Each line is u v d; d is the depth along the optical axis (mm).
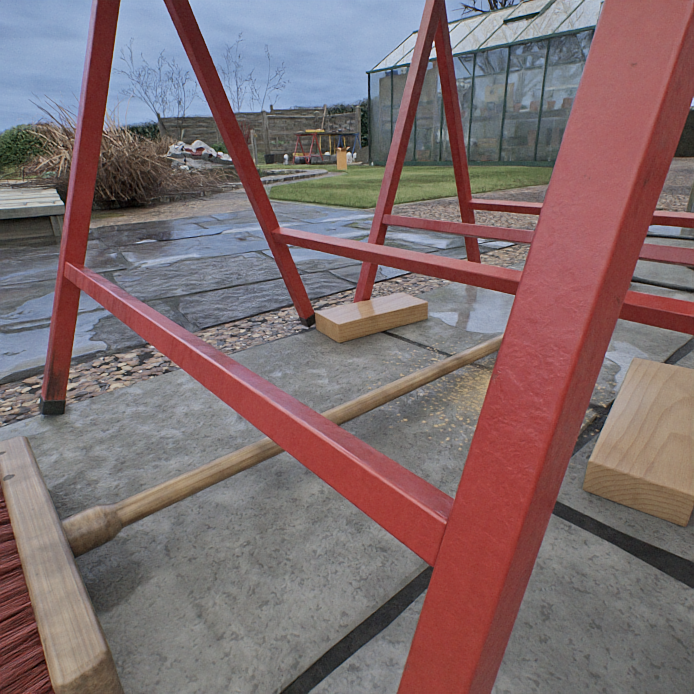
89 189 591
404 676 171
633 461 459
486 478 152
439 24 942
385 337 876
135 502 413
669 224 855
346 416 559
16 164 10116
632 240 136
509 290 493
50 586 308
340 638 342
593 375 147
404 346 833
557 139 7306
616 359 759
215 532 439
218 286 1239
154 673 321
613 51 131
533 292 144
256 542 425
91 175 588
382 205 941
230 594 376
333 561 403
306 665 324
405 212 2543
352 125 12802
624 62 129
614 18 132
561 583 378
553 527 433
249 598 372
